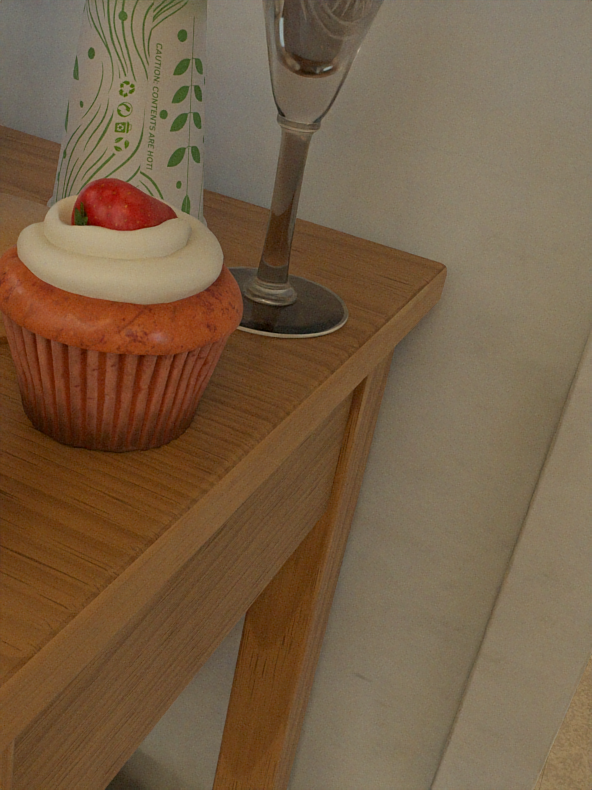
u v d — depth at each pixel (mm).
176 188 436
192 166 440
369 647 640
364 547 611
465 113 483
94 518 253
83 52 414
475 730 611
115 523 253
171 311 261
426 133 495
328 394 358
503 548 569
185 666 387
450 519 576
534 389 523
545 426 528
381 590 618
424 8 472
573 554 535
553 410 523
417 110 492
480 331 523
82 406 271
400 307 431
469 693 602
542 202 483
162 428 284
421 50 480
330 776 702
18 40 576
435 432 558
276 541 453
